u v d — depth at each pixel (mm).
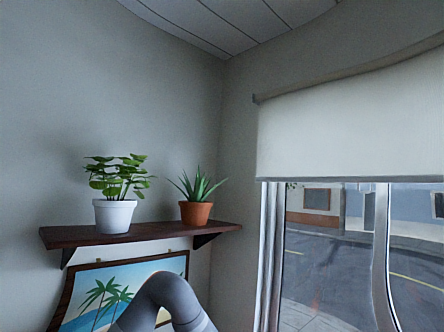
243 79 1301
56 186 817
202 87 1318
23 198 750
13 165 738
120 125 995
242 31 1136
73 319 831
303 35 1048
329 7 961
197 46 1288
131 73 1029
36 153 776
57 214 815
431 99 663
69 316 823
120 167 770
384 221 782
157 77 1122
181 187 1200
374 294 774
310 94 948
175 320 769
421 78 686
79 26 888
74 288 826
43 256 783
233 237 1216
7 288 746
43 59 807
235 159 1272
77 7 896
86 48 895
